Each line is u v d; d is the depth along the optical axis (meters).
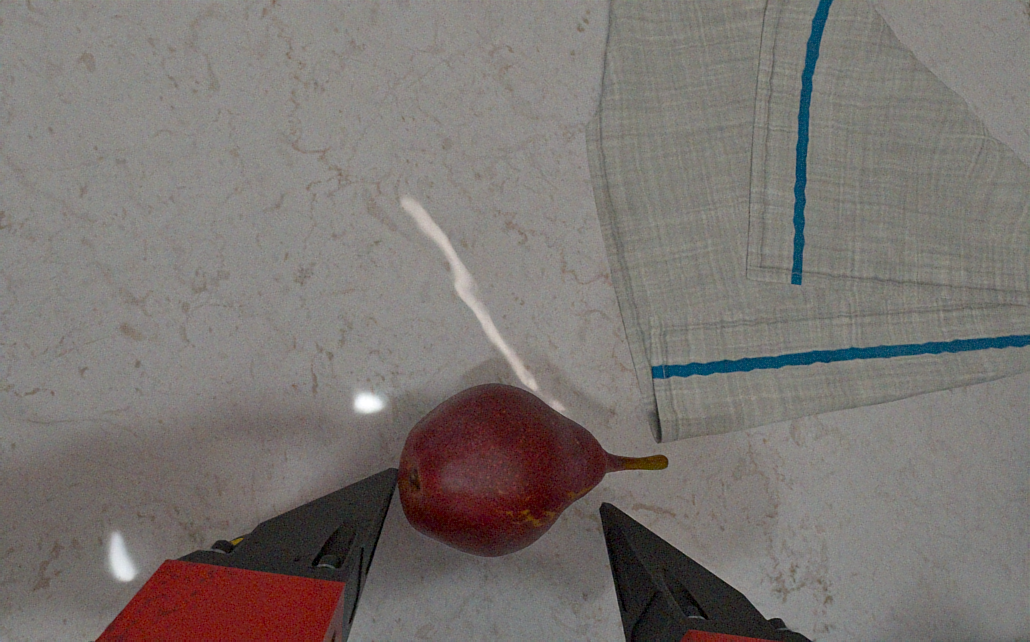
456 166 0.219
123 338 0.199
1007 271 0.253
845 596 0.238
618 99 0.219
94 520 0.195
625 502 0.225
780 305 0.236
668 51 0.232
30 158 0.196
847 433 0.241
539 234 0.223
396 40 0.217
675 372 0.227
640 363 0.226
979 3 0.258
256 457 0.204
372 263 0.213
